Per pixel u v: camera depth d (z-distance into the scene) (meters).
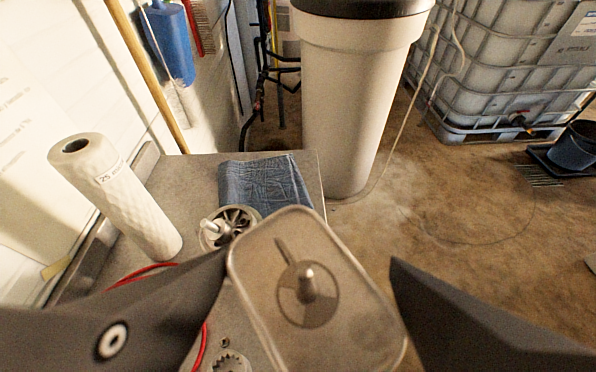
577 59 1.489
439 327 0.069
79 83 0.429
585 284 1.227
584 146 1.590
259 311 0.095
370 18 0.804
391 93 1.130
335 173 1.436
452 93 1.876
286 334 0.091
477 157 1.877
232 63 1.517
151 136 0.641
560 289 1.213
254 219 0.347
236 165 0.595
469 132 1.884
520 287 1.224
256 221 0.354
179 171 0.606
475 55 1.597
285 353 0.087
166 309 0.069
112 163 0.294
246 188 0.554
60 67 0.394
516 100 1.732
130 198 0.329
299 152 0.645
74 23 0.423
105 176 0.289
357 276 0.100
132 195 0.330
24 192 0.333
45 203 0.360
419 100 2.292
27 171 0.338
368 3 0.777
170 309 0.070
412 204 1.588
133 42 0.484
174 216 0.514
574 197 1.598
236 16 1.747
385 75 1.014
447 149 1.948
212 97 1.153
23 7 0.343
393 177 1.754
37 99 0.355
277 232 0.113
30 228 0.339
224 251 0.103
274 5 2.177
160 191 0.562
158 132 0.675
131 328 0.057
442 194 1.638
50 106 0.374
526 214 1.517
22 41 0.340
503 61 1.516
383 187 1.692
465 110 1.794
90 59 0.454
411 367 1.018
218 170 0.589
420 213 1.539
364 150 1.322
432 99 1.979
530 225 1.463
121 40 0.541
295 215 0.117
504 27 1.417
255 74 2.061
